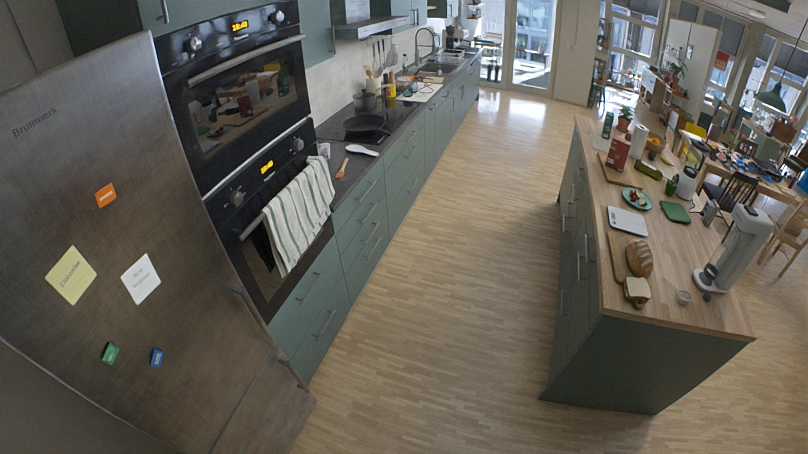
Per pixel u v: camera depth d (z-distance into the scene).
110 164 0.458
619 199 1.505
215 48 0.676
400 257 2.522
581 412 1.521
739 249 0.856
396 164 2.198
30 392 0.571
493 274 2.363
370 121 2.185
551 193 3.099
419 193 3.120
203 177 0.783
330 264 1.632
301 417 1.480
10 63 0.413
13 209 0.272
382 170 1.997
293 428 1.412
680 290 1.032
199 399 0.796
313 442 1.490
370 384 1.772
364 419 1.607
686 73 4.337
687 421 1.285
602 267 1.167
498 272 2.375
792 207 1.739
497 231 2.705
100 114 0.403
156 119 0.541
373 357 1.906
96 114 0.394
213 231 0.802
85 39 0.526
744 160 2.464
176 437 0.687
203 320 0.806
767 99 1.749
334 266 1.677
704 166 2.378
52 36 0.499
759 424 1.082
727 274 0.921
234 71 0.772
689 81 4.250
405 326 2.069
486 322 2.063
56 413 0.659
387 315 2.136
